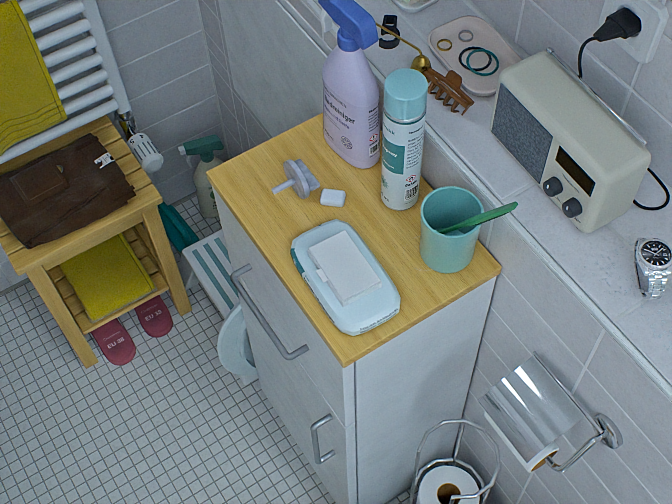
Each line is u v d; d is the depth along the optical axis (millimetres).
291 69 1479
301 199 1227
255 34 1553
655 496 1106
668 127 1050
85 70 1621
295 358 1369
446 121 1173
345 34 1077
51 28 1646
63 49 1571
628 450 1109
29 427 1926
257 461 1873
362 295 1111
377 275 1114
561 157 1019
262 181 1246
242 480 1853
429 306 1132
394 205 1203
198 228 2197
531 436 1133
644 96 1060
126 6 1706
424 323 1162
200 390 1964
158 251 1822
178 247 2124
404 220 1204
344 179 1244
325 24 1114
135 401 1953
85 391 1969
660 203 1094
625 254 1056
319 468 1719
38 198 1646
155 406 1945
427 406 1442
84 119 1709
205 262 1953
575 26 1109
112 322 2033
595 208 1015
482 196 1119
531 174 1099
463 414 1608
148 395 1961
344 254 1131
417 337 1185
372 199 1224
